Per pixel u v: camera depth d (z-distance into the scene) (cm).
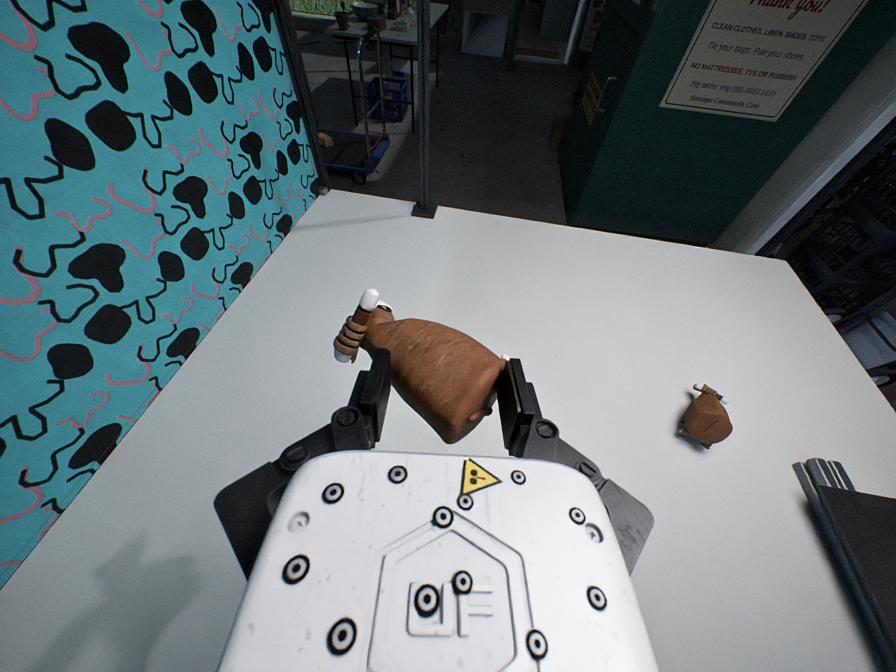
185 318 54.5
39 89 33.1
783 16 142.6
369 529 8.5
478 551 8.4
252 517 10.4
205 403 51.6
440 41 527.2
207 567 39.3
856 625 40.5
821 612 41.0
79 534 40.3
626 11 181.1
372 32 204.9
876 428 57.8
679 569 42.7
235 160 59.2
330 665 6.4
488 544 8.5
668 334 67.8
